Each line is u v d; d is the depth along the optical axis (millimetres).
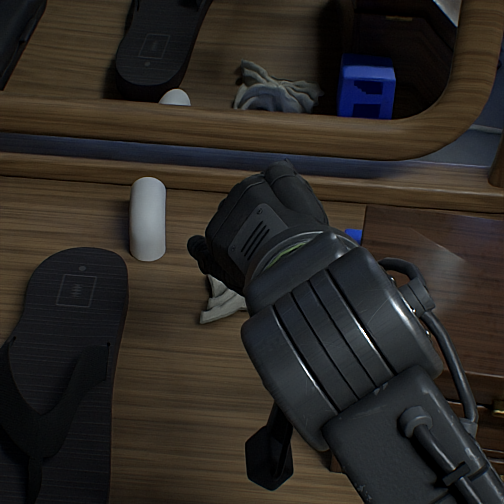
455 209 960
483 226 776
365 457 470
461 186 953
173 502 736
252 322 498
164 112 899
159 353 831
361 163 971
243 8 849
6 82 898
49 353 802
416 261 747
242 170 958
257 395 805
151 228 886
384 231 768
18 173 970
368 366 474
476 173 967
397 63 865
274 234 591
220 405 797
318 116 896
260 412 794
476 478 463
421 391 470
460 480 456
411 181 955
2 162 963
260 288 530
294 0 842
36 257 902
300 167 964
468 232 771
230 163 964
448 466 457
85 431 755
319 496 744
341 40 858
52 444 708
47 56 883
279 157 973
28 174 969
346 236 564
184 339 842
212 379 814
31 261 898
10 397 727
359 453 471
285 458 544
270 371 477
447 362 503
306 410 476
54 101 902
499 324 707
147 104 901
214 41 866
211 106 898
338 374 474
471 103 874
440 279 735
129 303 868
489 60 853
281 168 629
